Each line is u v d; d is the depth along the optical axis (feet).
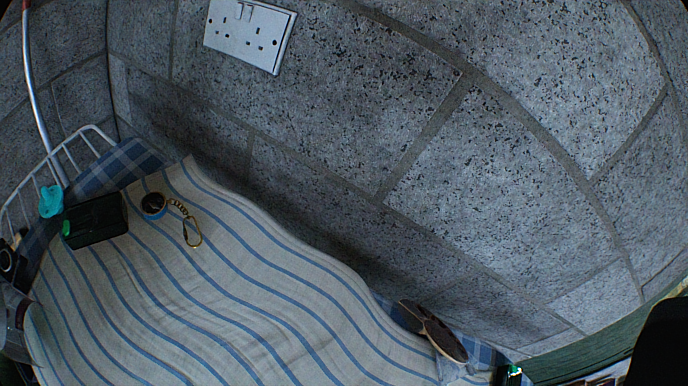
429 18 0.593
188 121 1.274
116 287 0.539
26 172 0.644
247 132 1.172
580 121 0.563
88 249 0.535
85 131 1.294
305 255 0.962
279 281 0.851
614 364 1.570
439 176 0.964
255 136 1.172
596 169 0.621
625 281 0.793
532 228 0.930
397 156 0.979
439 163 0.927
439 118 0.814
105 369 0.348
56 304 0.334
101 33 0.891
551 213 0.840
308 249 0.985
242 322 0.701
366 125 0.936
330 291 0.908
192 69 1.004
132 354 0.444
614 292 0.884
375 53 0.737
